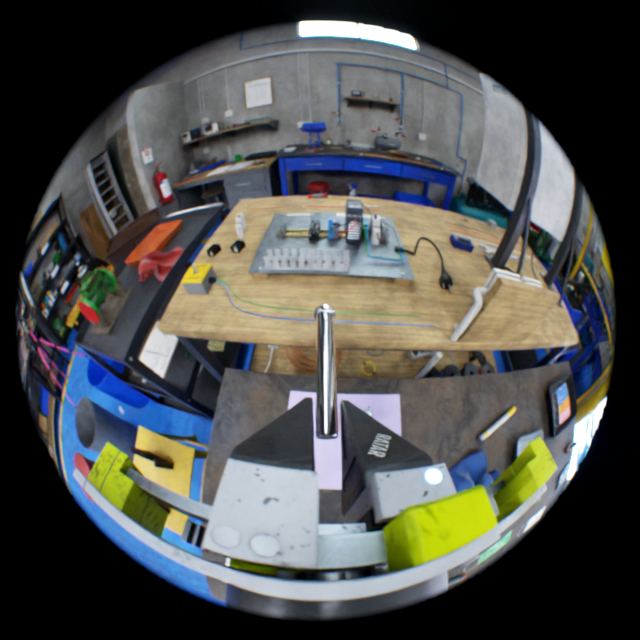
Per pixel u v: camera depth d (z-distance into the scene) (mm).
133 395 987
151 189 1473
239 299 484
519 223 383
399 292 483
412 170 1548
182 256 647
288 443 66
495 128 262
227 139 1855
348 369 1056
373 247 552
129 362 419
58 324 1240
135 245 772
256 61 870
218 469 318
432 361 485
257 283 513
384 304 463
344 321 436
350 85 1248
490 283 318
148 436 566
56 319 1192
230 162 2018
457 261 560
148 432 576
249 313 457
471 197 1866
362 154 1483
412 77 935
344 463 78
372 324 433
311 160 1603
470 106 975
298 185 2445
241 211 773
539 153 148
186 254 669
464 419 353
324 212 679
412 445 67
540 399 330
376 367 1055
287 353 1112
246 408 396
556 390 323
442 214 758
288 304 470
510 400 355
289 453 61
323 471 321
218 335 439
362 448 66
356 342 415
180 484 477
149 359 816
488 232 705
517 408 338
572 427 204
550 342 368
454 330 416
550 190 242
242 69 958
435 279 510
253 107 1509
